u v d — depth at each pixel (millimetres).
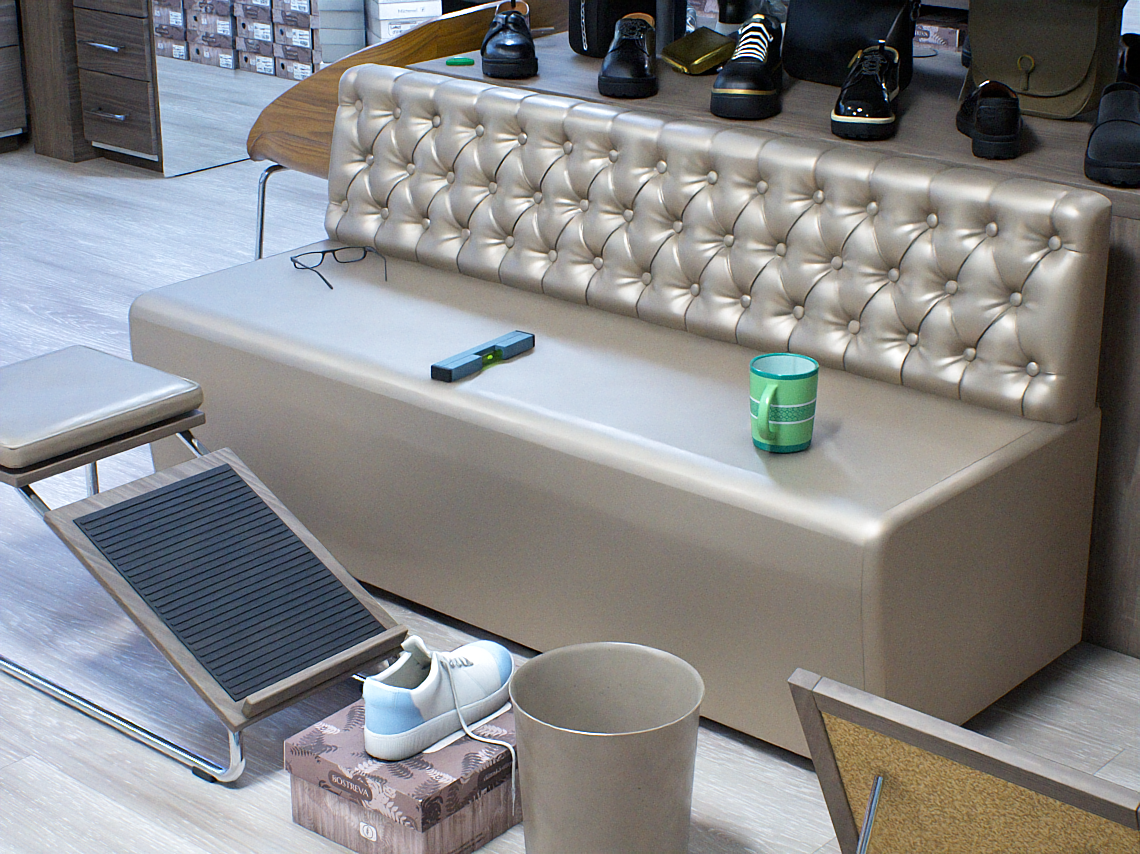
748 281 3099
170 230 5246
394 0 6015
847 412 2866
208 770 2727
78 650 3086
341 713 2659
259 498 2981
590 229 3281
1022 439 2769
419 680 2629
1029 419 2829
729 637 2734
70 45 5813
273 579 2871
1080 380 2828
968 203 2852
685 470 2703
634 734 2298
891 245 2935
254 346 3214
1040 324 2794
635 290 3247
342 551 3243
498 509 2948
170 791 2709
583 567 2875
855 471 2668
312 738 2600
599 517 2811
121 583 2771
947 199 2872
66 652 3080
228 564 2862
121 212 5411
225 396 3290
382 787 2496
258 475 3314
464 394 2957
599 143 3268
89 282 4831
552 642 2984
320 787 2580
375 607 2902
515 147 3392
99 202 5507
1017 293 2838
